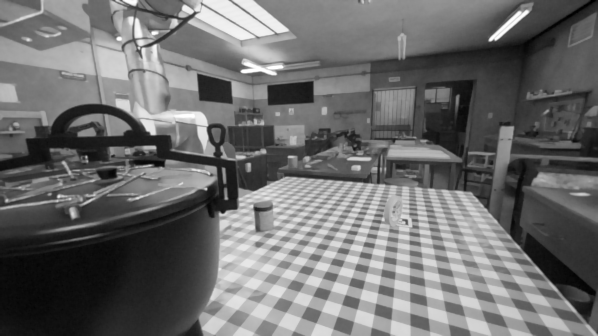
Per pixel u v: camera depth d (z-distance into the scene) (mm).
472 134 5378
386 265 651
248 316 487
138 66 719
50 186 223
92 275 189
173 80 4811
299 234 844
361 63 6021
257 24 3907
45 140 262
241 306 514
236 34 4352
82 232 178
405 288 559
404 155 2412
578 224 638
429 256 690
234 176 291
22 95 2909
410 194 1283
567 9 3282
